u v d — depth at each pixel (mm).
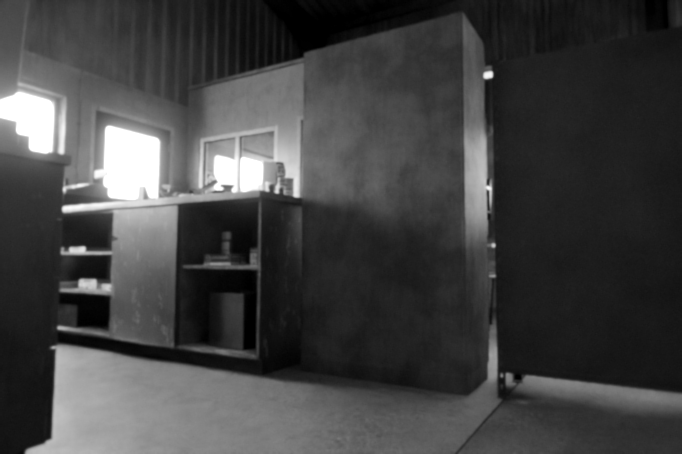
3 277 1266
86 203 3571
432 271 2241
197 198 2675
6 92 1388
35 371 1327
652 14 5896
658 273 1827
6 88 1388
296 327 2712
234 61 6523
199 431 1671
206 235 2929
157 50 5440
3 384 1258
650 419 1818
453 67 2251
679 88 1830
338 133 2551
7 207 1280
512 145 2129
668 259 1813
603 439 1613
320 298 2543
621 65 1933
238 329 2601
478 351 2294
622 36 6072
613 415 1863
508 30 6798
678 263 1797
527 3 6677
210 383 2314
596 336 1918
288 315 2652
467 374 2130
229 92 5434
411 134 2338
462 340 2150
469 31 2339
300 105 4915
